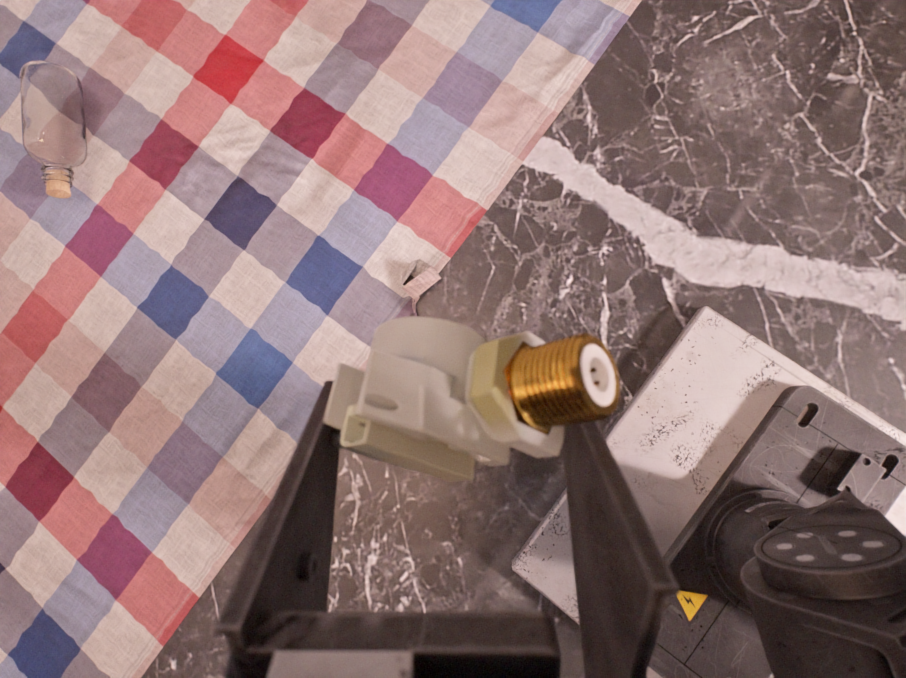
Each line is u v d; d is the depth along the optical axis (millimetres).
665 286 321
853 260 306
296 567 105
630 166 333
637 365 317
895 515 276
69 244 390
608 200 333
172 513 351
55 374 378
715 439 294
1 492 373
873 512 199
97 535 357
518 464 321
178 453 356
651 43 341
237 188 374
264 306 359
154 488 355
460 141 352
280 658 78
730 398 296
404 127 359
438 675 81
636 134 335
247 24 389
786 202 316
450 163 351
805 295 308
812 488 275
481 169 347
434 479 328
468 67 358
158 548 349
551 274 332
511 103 350
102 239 386
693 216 323
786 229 314
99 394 370
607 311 324
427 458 119
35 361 382
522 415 117
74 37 413
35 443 373
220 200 375
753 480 280
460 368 127
